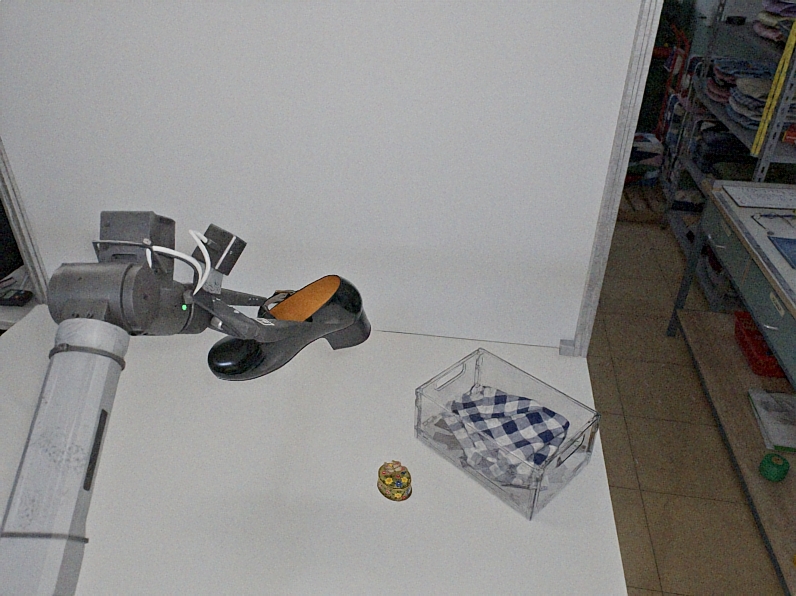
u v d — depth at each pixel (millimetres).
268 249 1398
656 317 3180
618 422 2515
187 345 1413
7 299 1859
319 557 947
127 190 1375
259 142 1265
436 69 1133
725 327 2814
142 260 564
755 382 2480
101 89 1259
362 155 1244
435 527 995
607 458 2347
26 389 1279
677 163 3835
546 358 1379
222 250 642
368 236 1339
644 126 5888
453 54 1115
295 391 1278
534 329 1397
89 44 1213
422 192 1265
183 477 1081
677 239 3698
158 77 1226
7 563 408
